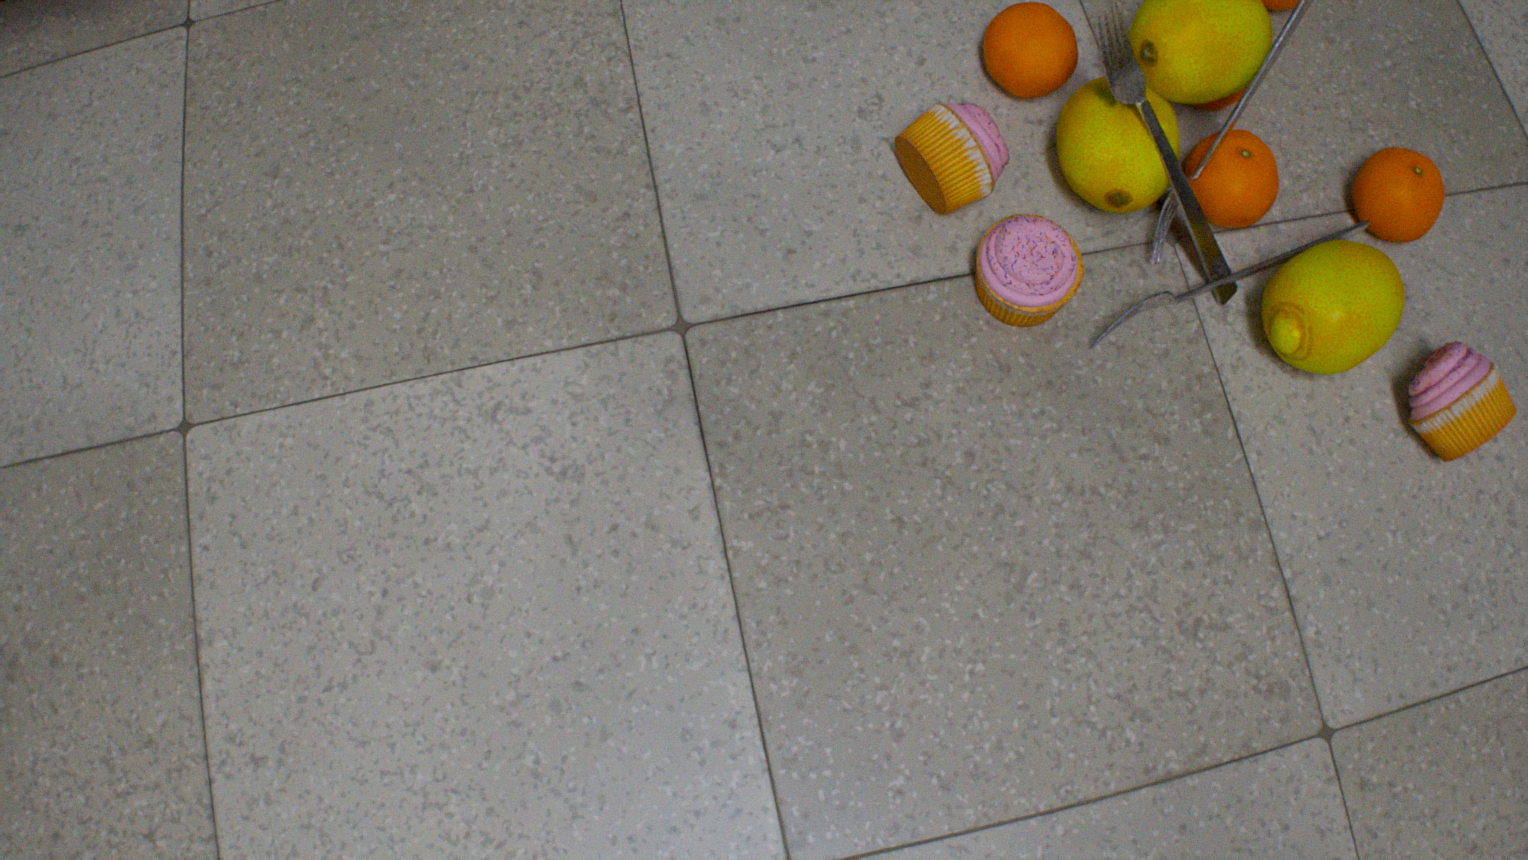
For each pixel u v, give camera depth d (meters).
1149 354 0.672
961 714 0.606
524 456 0.649
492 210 0.699
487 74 0.731
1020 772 0.596
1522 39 0.756
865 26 0.744
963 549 0.634
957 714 0.606
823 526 0.638
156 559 0.628
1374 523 0.639
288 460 0.648
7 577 0.623
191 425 0.654
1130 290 0.685
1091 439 0.655
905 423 0.657
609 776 0.595
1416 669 0.612
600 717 0.604
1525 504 0.643
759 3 0.749
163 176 0.708
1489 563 0.631
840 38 0.740
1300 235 0.698
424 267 0.687
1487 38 0.755
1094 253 0.692
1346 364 0.621
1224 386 0.666
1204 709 0.606
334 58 0.736
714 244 0.692
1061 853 0.583
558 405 0.659
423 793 0.590
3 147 0.718
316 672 0.610
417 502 0.641
